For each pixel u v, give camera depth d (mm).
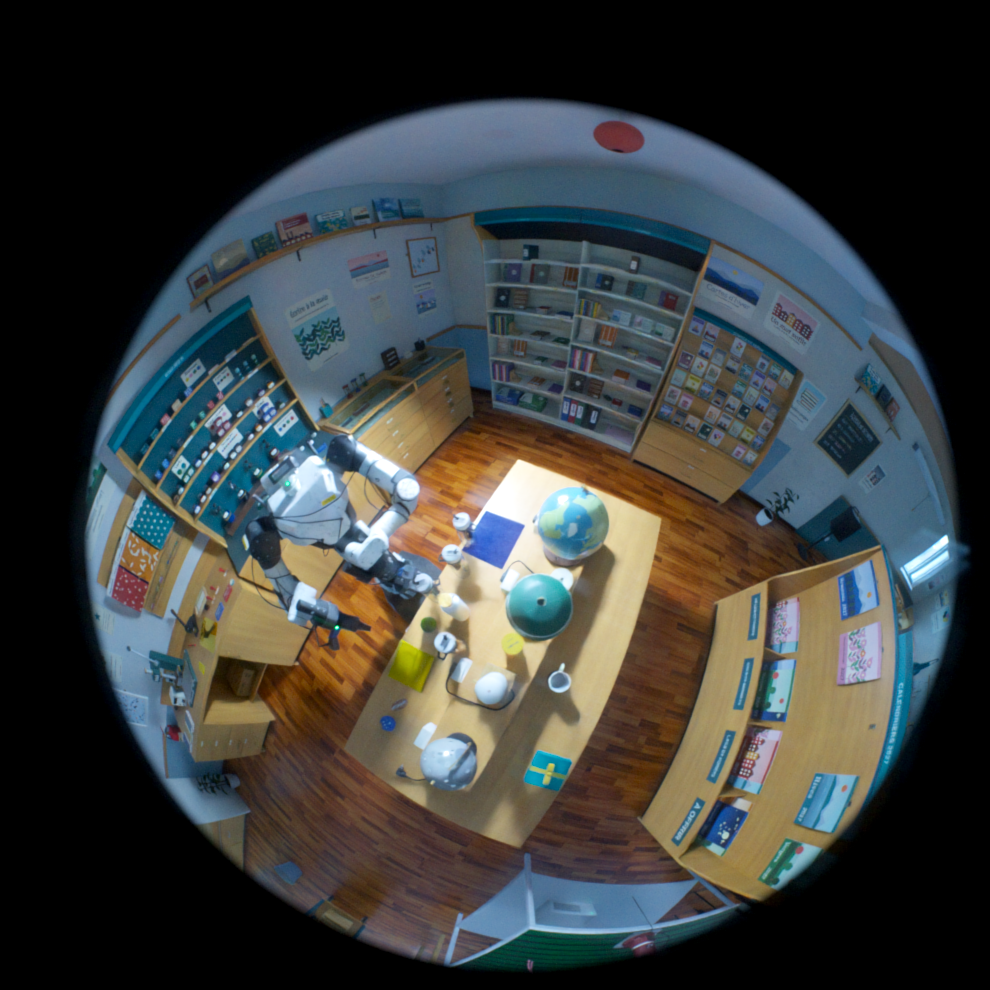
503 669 764
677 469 2230
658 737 1305
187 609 660
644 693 1483
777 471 1852
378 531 672
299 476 587
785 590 1151
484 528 1192
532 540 1171
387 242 926
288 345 915
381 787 1059
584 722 798
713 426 1725
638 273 1171
